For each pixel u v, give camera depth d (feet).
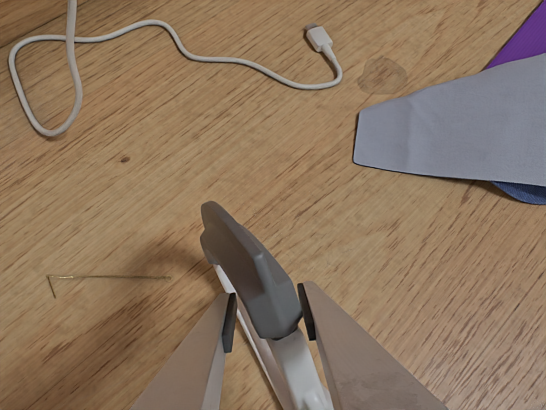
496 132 0.878
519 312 0.785
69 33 0.678
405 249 0.828
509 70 0.920
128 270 0.787
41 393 0.694
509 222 0.863
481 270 0.817
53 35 1.008
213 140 0.916
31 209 0.830
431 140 0.908
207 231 0.532
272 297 0.370
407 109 0.939
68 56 0.714
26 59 0.989
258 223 0.838
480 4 1.135
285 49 1.037
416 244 0.834
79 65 0.988
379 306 0.779
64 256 0.793
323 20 1.085
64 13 1.053
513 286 0.806
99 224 0.823
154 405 0.266
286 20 1.079
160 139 0.912
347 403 0.241
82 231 0.816
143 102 0.951
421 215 0.861
